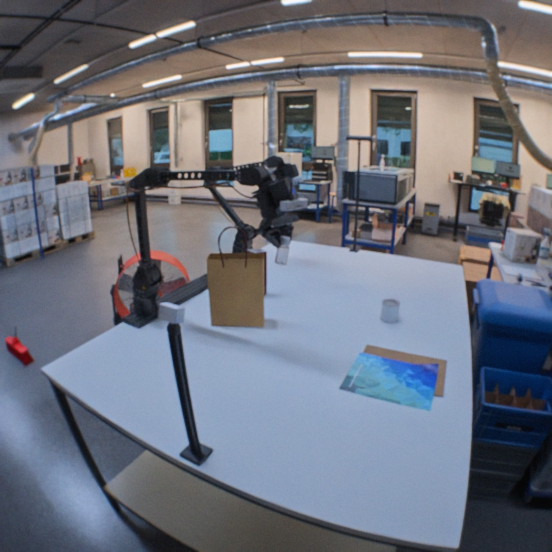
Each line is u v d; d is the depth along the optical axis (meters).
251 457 0.734
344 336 1.272
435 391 0.931
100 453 1.631
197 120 8.910
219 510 1.173
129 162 10.583
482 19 1.764
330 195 7.878
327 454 0.741
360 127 7.069
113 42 4.392
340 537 1.041
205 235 6.319
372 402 0.916
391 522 0.539
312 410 0.896
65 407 1.040
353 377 1.026
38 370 2.286
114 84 7.618
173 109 9.168
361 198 4.657
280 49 5.776
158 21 3.848
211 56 6.119
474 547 1.017
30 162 4.535
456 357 1.098
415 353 1.142
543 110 5.020
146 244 1.278
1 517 0.998
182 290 1.592
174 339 0.613
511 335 1.391
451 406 0.864
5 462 1.360
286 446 0.770
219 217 7.877
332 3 3.459
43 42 3.525
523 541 0.945
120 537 1.134
